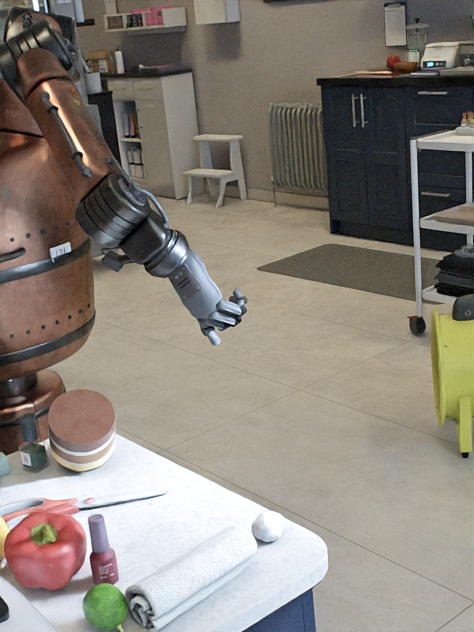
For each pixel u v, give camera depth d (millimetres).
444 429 2933
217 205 6496
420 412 3067
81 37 7738
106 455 1221
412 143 3482
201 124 6862
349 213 5270
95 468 1226
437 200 4775
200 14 6313
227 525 1068
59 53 1252
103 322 4297
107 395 3461
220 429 3089
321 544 1012
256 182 6580
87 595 896
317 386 3353
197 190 6992
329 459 2816
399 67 4834
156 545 1042
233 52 6367
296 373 3488
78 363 3813
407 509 2504
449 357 2650
